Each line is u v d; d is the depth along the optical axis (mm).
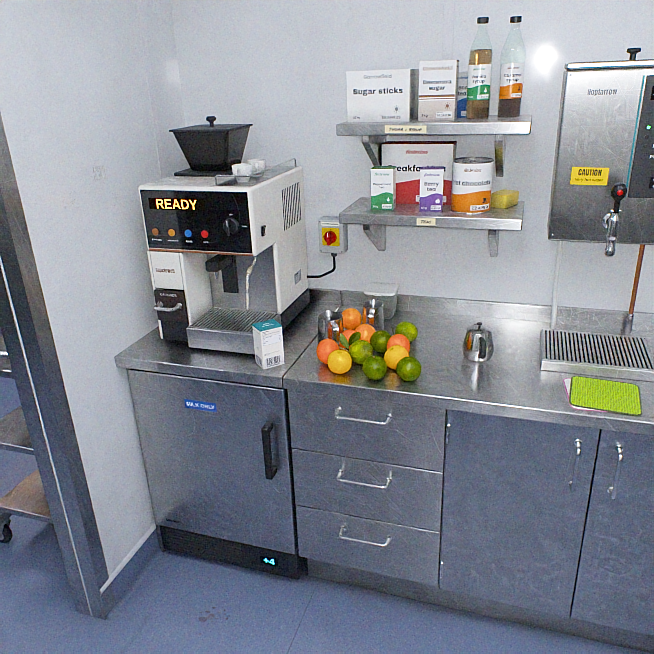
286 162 2067
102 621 2119
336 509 2011
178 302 2019
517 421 1680
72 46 1733
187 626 2086
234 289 2117
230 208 1833
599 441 1629
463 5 1882
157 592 2229
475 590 1956
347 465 1926
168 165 2246
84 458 1940
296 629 2058
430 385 1761
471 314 2236
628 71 1631
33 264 1661
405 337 1909
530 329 2106
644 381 1736
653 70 1613
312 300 2423
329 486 1982
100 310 1951
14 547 2474
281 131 2220
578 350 1865
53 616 2147
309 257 2379
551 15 1819
